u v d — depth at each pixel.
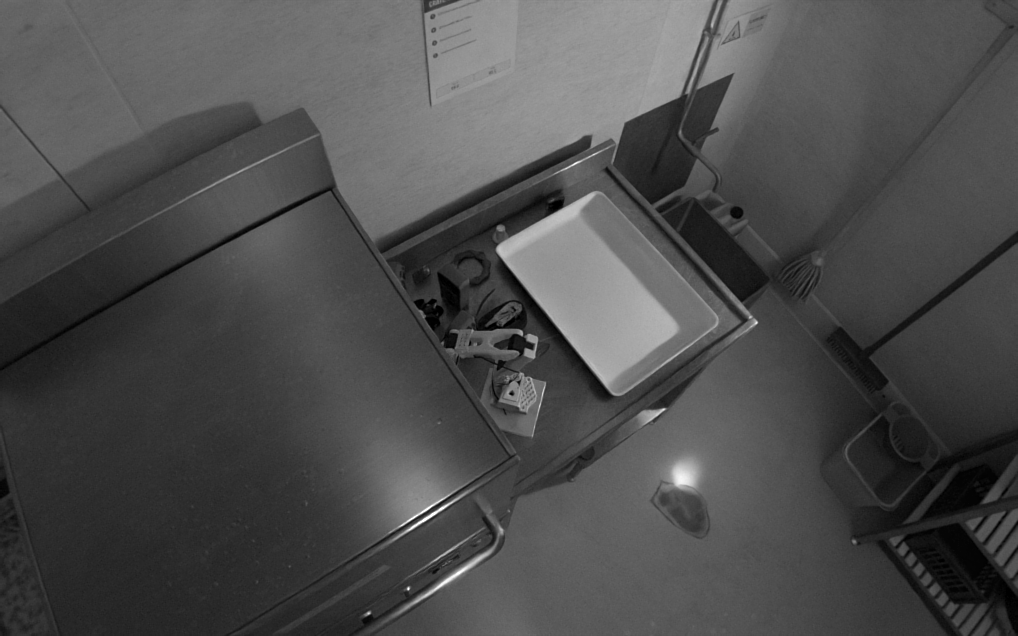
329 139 1.098
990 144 1.430
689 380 1.830
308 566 0.737
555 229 1.591
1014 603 1.750
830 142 1.929
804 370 2.404
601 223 1.608
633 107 1.664
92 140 0.788
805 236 2.263
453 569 1.039
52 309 0.823
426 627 1.902
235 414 0.825
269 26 0.832
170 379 0.843
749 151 2.295
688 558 2.042
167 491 0.768
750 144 2.270
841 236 2.008
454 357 1.202
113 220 0.817
